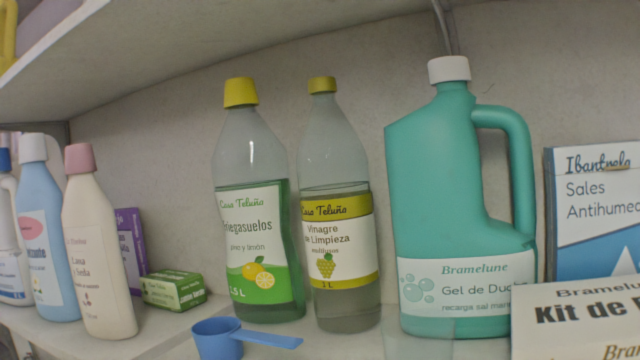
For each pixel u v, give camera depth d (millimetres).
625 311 215
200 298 570
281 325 470
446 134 352
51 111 631
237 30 435
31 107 559
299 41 509
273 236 466
